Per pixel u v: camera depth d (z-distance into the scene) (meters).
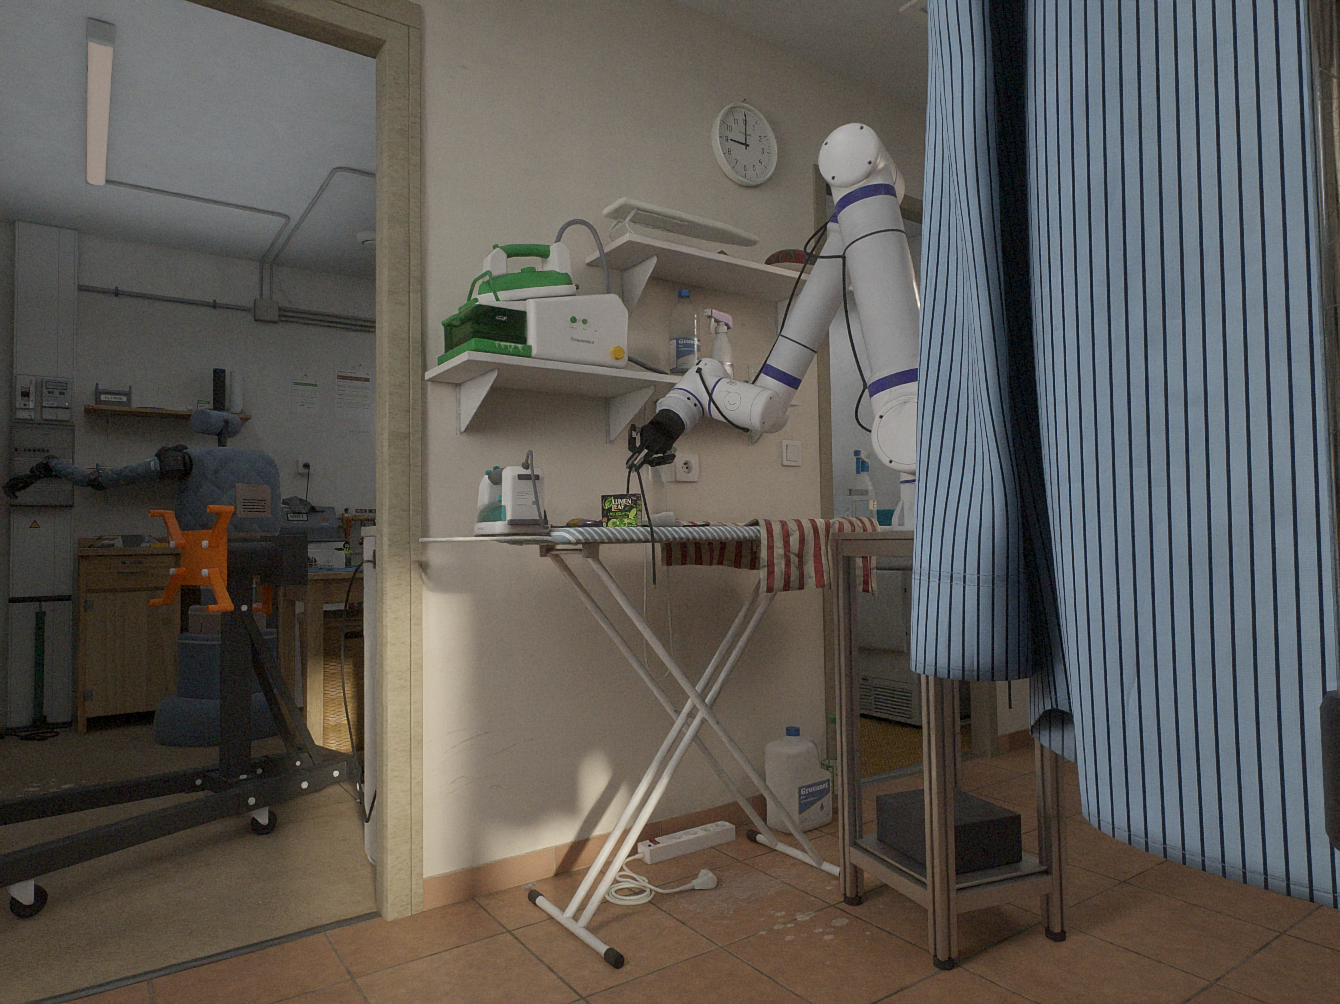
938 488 0.523
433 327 2.016
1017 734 3.287
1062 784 1.759
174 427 4.449
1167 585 0.412
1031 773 2.962
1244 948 1.704
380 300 1.973
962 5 0.488
